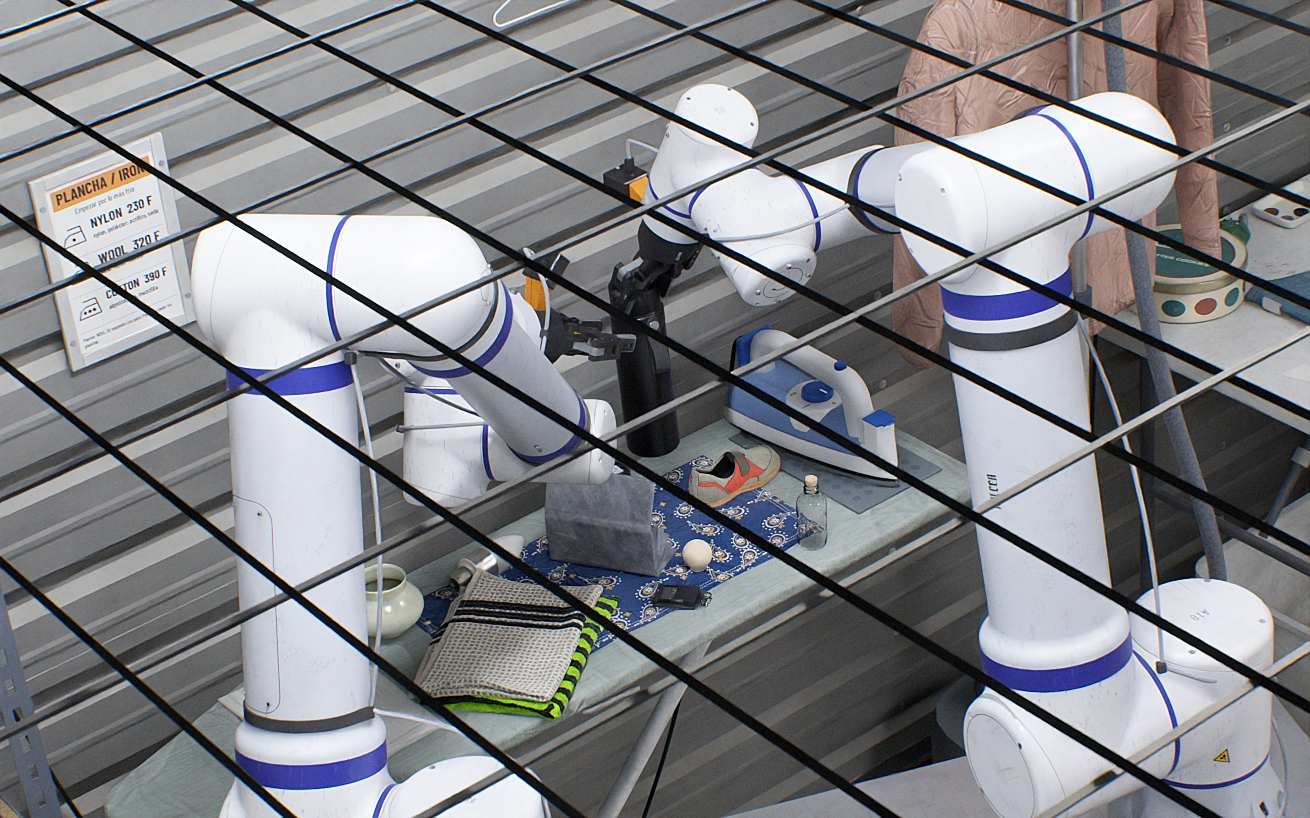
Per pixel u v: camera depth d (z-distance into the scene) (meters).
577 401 3.155
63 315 3.198
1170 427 3.858
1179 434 3.859
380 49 3.350
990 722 2.905
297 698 2.800
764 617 4.196
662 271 3.444
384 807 2.838
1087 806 2.901
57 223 3.151
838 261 3.985
